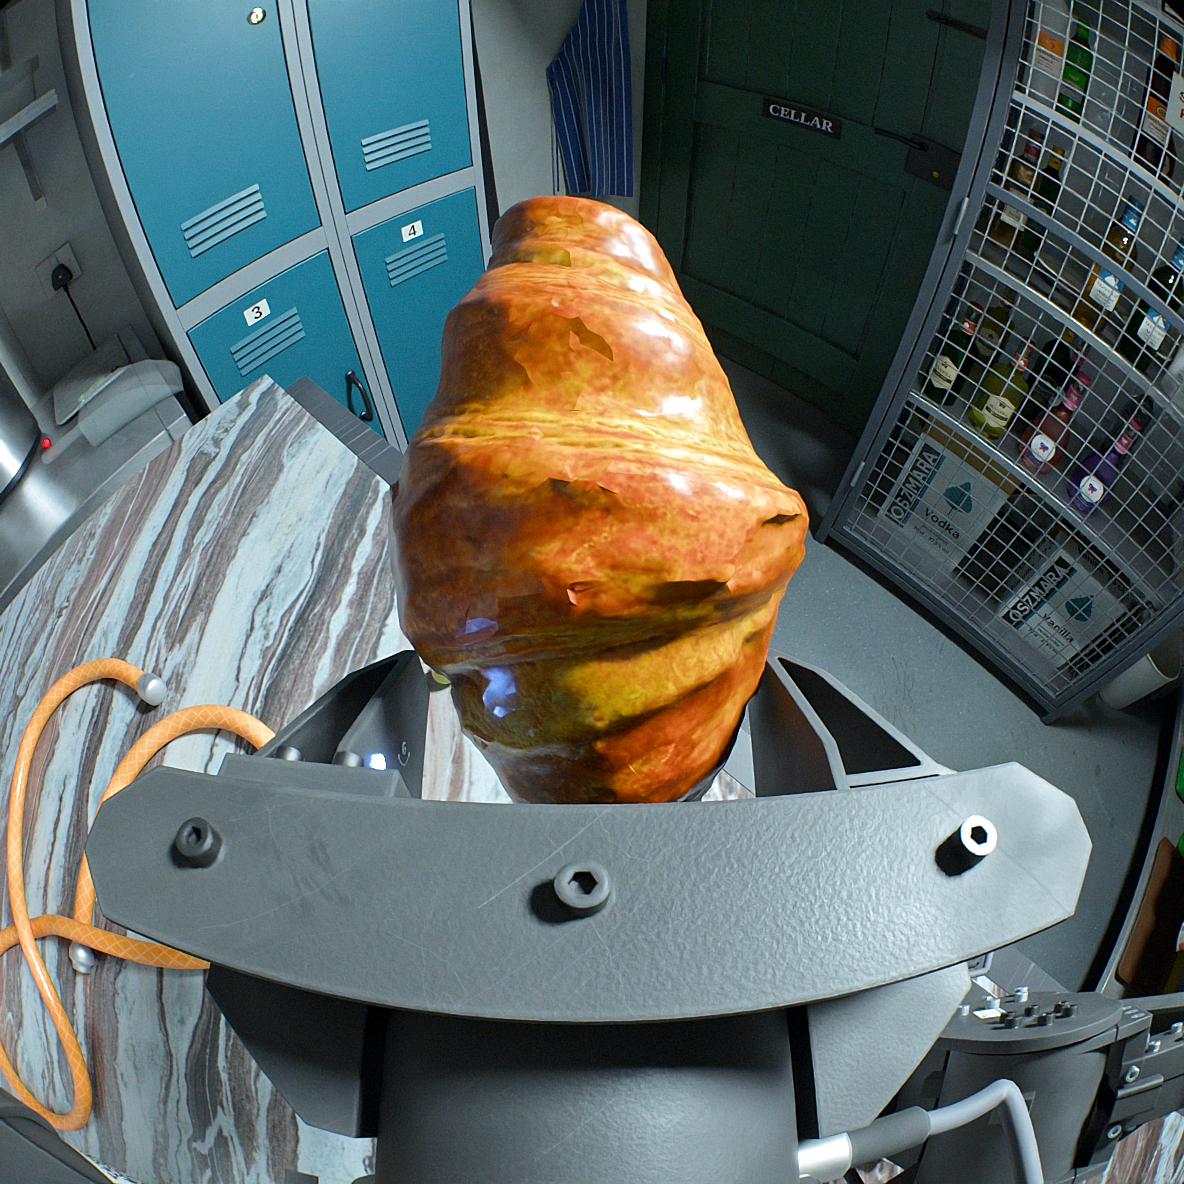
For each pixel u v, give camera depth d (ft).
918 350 3.081
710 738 0.338
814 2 2.413
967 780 0.164
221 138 1.475
